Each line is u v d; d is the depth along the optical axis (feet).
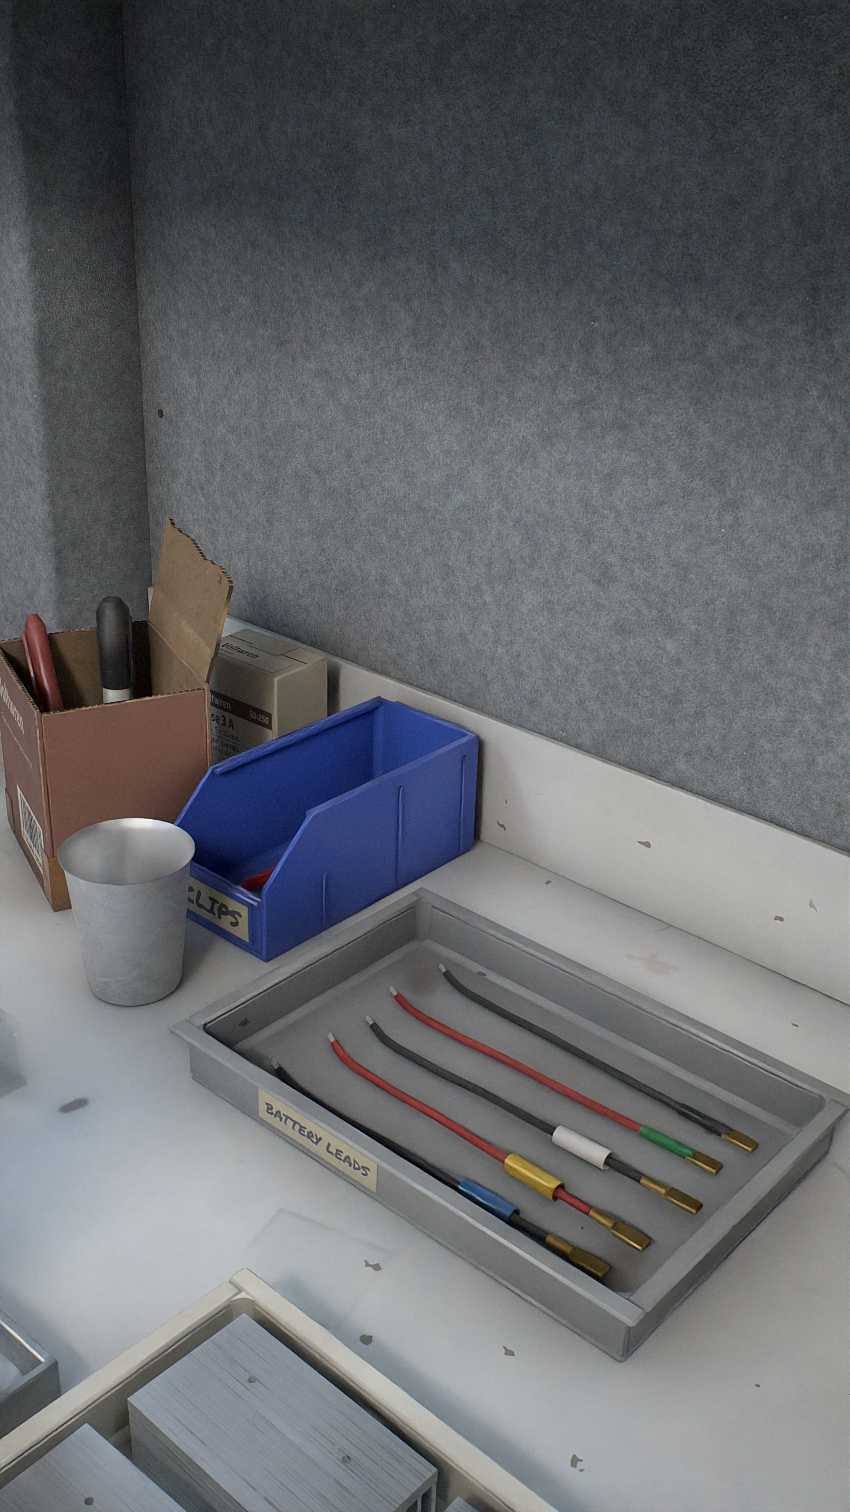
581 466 2.507
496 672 2.783
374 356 2.738
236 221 2.864
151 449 3.253
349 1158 2.033
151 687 2.922
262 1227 1.981
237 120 2.780
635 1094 2.229
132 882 2.487
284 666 2.918
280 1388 1.614
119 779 2.600
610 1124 2.167
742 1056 2.185
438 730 2.837
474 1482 1.546
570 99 2.304
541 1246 1.830
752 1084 2.189
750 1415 1.736
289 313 2.847
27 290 2.941
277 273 2.835
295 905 2.531
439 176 2.514
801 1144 2.012
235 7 2.696
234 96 2.766
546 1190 2.012
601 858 2.732
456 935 2.520
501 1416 1.724
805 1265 1.949
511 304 2.498
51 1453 1.533
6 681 2.674
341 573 2.977
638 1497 1.635
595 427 2.464
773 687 2.393
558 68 2.301
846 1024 2.424
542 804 2.788
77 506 3.185
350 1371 1.653
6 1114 2.167
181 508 3.248
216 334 3.000
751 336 2.227
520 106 2.367
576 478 2.522
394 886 2.730
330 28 2.568
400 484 2.795
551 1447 1.689
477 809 2.907
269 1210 2.009
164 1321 1.834
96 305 3.063
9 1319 1.746
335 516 2.937
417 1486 1.512
